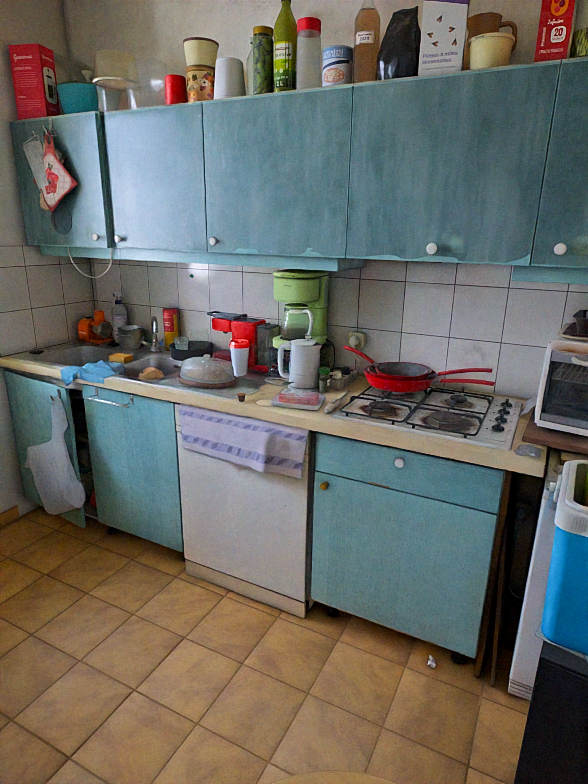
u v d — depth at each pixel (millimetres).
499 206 1534
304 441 1764
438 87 1524
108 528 2599
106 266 2785
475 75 1472
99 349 2699
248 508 1981
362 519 1759
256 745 1517
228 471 1977
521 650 1616
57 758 1469
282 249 1899
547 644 1089
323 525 1842
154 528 2275
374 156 1660
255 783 1414
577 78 1368
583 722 1038
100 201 2199
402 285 2073
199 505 2100
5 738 1524
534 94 1420
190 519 2147
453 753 1505
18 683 1708
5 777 1416
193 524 2147
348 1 1892
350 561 1830
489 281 1919
